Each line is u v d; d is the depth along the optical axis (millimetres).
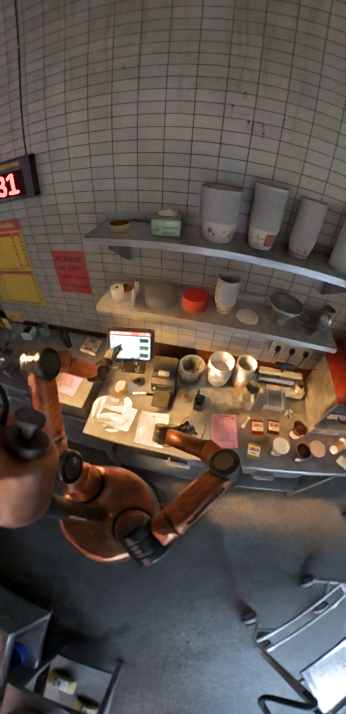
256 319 976
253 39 265
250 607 1057
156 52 345
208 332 1279
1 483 178
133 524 538
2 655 322
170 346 1422
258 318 993
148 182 744
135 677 626
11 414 277
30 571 1091
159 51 341
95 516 565
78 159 684
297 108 435
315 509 1539
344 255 661
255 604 1071
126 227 777
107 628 904
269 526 1473
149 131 592
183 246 717
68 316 1383
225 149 610
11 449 205
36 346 1364
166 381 1243
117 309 979
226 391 1332
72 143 630
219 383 1314
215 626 965
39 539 1276
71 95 468
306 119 456
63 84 424
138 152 657
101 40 290
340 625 811
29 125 546
